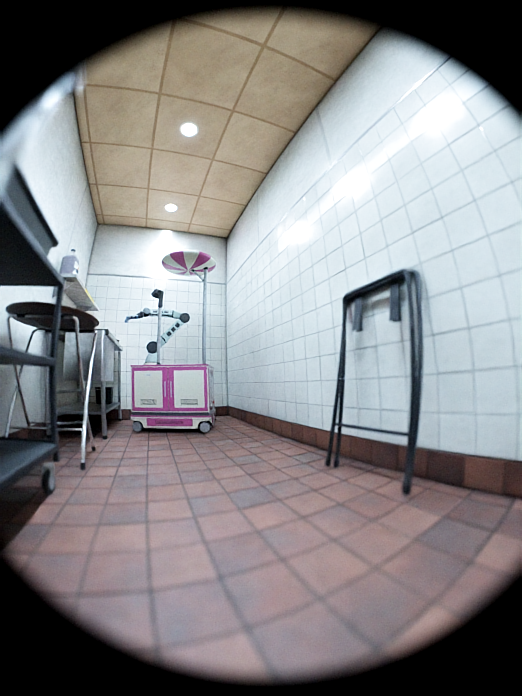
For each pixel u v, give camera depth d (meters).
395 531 0.556
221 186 2.520
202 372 2.194
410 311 0.903
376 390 1.151
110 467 1.101
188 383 2.166
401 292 1.028
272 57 1.105
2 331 1.000
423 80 0.719
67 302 2.114
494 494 0.586
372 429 0.966
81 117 1.299
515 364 0.594
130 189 2.335
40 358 0.688
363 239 1.227
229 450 1.578
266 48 1.036
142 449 1.511
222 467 1.237
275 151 2.049
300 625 0.289
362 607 0.313
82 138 1.506
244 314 2.826
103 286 2.808
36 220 0.602
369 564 0.441
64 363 1.623
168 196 2.576
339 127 1.320
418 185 0.889
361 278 1.252
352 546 0.520
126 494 0.821
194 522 0.674
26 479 0.752
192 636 0.258
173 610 0.313
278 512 0.749
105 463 1.151
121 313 2.879
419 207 0.903
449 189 0.760
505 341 0.625
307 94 1.417
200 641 0.251
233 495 0.892
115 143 1.674
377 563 0.435
